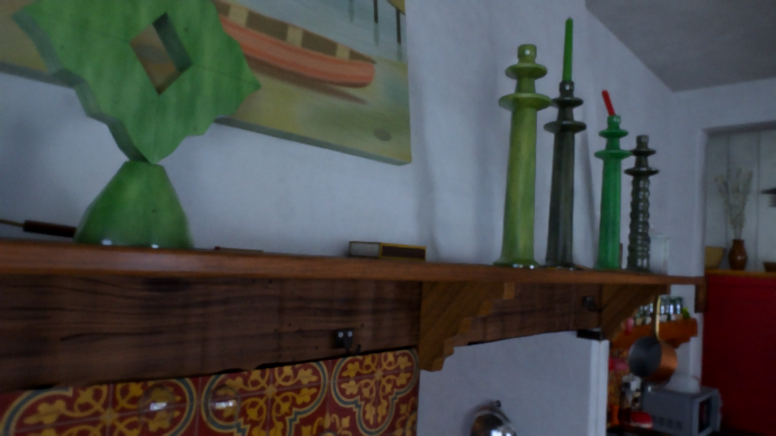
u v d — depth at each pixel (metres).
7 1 0.530
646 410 3.221
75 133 0.589
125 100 0.467
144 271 0.414
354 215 0.872
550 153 1.401
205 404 1.301
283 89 0.762
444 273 0.676
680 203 3.716
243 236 0.722
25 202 0.547
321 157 0.838
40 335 0.530
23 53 0.534
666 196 3.711
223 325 0.670
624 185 3.178
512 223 0.903
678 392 3.181
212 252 0.456
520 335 1.178
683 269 3.669
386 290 0.876
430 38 1.087
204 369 0.653
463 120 1.133
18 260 0.355
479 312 0.843
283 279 0.734
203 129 0.524
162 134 0.492
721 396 4.011
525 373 1.591
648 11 2.769
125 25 0.466
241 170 0.733
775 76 3.376
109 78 0.456
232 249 0.564
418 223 0.984
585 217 1.503
